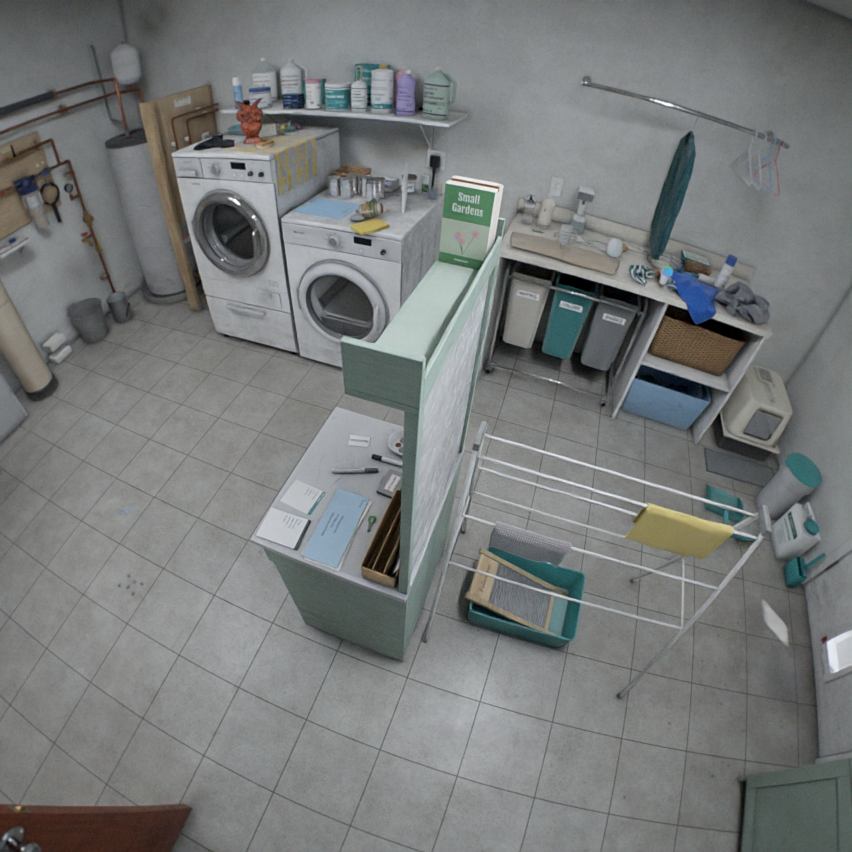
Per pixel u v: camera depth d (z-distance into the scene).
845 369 2.064
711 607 1.921
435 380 0.690
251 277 2.530
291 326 2.716
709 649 1.778
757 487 2.443
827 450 2.100
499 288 2.616
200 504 2.127
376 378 0.625
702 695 1.635
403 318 0.787
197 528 2.036
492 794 1.386
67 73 2.044
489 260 0.872
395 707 1.593
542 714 1.598
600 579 2.015
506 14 1.813
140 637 1.648
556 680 1.694
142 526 2.005
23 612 1.610
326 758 1.438
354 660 1.707
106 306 3.159
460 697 1.635
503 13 1.813
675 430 2.719
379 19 1.985
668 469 2.496
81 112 2.279
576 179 2.343
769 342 2.562
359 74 1.960
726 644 1.792
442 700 1.624
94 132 2.449
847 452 1.918
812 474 2.048
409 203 2.376
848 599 1.614
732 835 1.227
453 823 1.310
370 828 1.280
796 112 1.635
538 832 1.291
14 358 2.228
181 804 1.207
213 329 3.082
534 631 1.692
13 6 1.516
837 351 2.167
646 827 1.284
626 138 2.083
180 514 2.076
